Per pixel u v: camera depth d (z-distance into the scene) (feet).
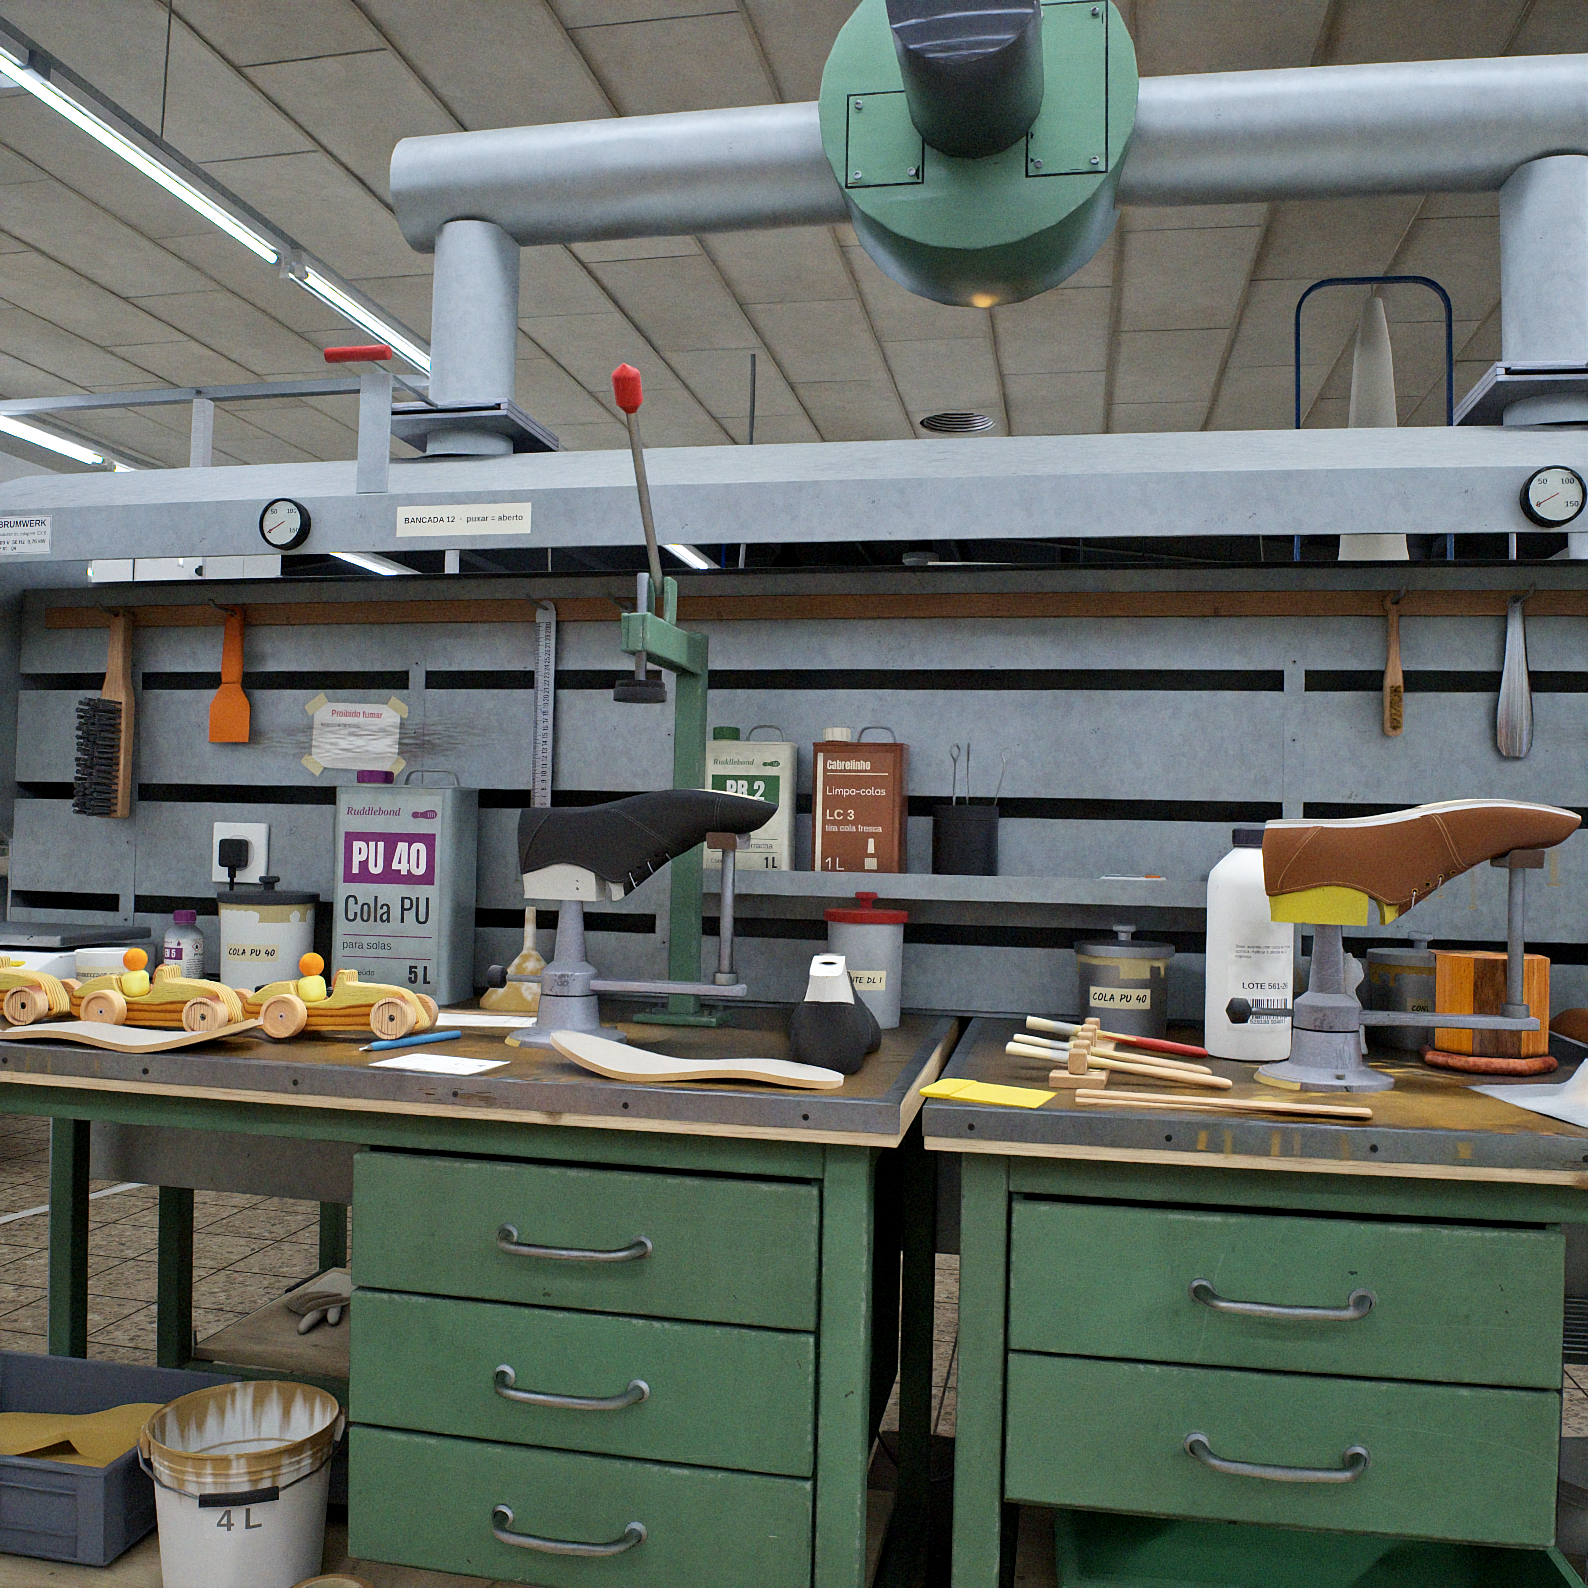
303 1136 4.309
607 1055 4.285
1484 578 5.345
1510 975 4.180
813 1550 3.992
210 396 18.469
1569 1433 8.127
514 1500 4.106
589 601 6.014
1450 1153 3.538
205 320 23.124
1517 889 4.176
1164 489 4.839
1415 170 5.501
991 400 26.756
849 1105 3.846
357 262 20.666
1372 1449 3.643
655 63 15.085
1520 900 4.174
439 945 5.711
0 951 5.618
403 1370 4.188
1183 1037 5.202
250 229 13.241
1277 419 27.367
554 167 6.078
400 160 6.227
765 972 5.850
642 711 5.992
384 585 6.249
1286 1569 5.099
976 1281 3.879
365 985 4.647
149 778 6.454
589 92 15.712
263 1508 4.794
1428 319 21.857
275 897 5.799
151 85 15.573
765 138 5.886
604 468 5.639
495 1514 4.116
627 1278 4.059
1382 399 15.357
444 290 6.239
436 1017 4.794
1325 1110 3.691
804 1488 3.937
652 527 4.850
